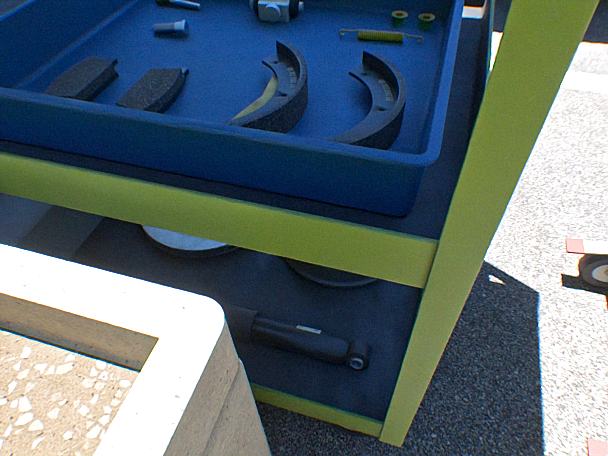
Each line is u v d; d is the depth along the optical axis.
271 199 0.381
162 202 0.335
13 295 0.299
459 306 0.316
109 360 0.327
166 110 0.468
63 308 0.291
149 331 0.278
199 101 0.478
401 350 0.657
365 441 0.696
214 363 0.277
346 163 0.329
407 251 0.294
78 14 0.569
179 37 0.580
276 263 0.770
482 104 0.201
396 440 0.558
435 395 0.740
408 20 0.594
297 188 0.367
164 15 0.626
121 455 0.230
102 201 0.359
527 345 0.795
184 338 0.274
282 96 0.453
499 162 0.220
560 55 0.176
